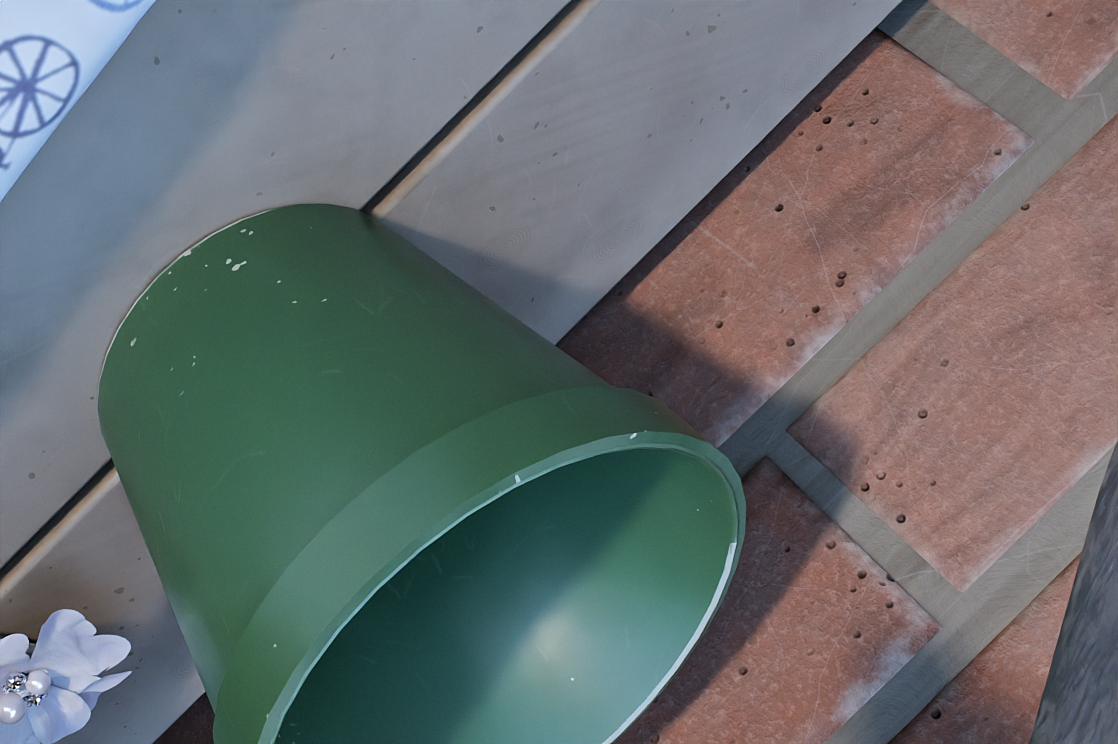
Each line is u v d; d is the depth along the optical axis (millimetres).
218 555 305
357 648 381
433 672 381
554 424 291
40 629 395
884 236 439
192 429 321
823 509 419
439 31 353
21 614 388
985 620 392
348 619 277
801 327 439
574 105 393
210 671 309
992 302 421
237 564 300
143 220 337
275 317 325
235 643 297
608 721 370
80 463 369
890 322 432
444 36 355
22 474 360
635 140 415
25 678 379
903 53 459
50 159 314
